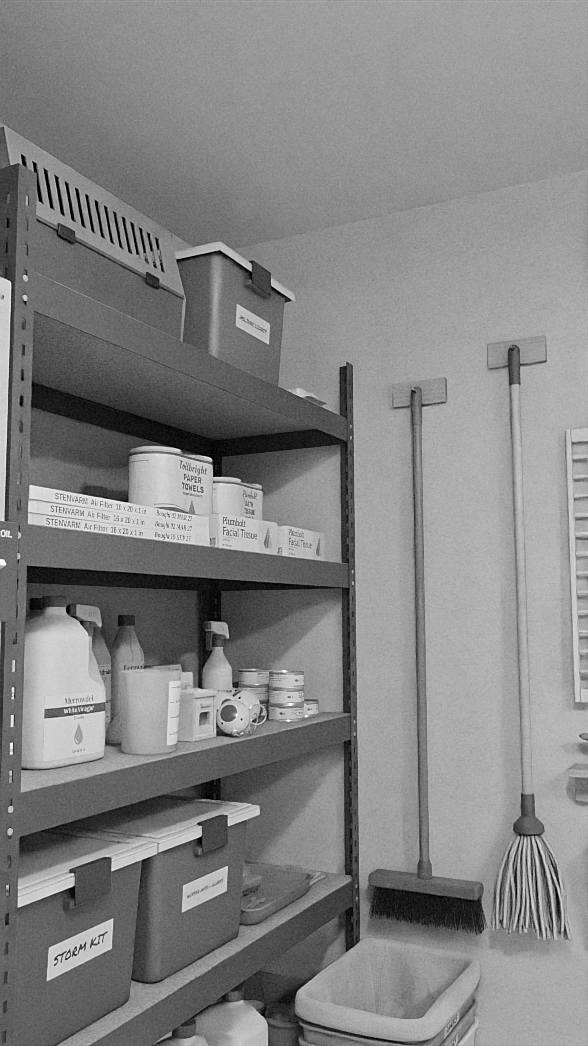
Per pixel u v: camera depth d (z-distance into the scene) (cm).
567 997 200.4
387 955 217.4
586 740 203.6
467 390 224.4
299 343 248.3
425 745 216.0
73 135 199.6
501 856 209.9
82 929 140.5
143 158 209.7
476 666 216.9
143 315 169.9
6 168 133.6
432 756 219.9
